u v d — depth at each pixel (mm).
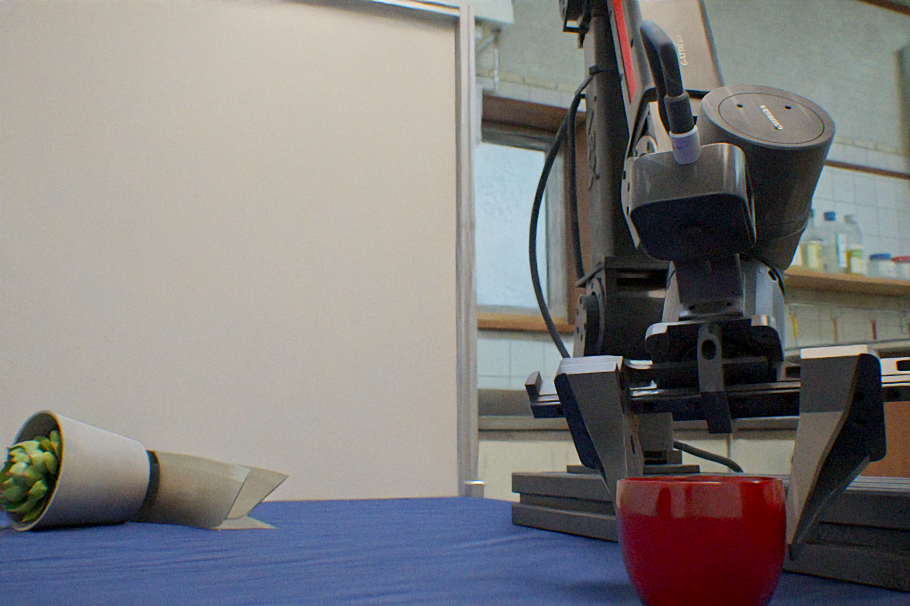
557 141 722
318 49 1120
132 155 1016
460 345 1119
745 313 398
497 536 611
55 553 518
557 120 2784
